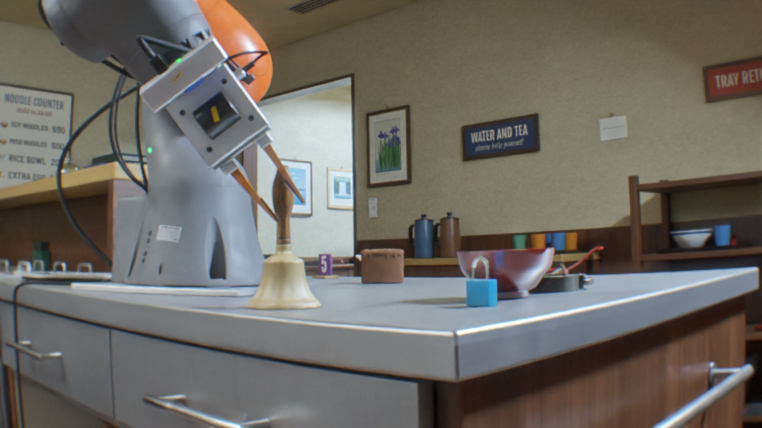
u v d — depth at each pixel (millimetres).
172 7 726
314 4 4460
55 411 1337
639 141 3367
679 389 879
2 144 4323
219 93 747
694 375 925
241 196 1146
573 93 3649
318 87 5071
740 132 3016
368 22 4749
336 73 4910
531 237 3399
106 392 919
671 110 3266
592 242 3482
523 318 591
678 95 3248
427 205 4239
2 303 1278
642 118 3368
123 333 890
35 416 1300
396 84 4515
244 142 758
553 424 638
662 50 3325
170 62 727
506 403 586
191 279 1042
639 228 2920
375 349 569
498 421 575
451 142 4167
